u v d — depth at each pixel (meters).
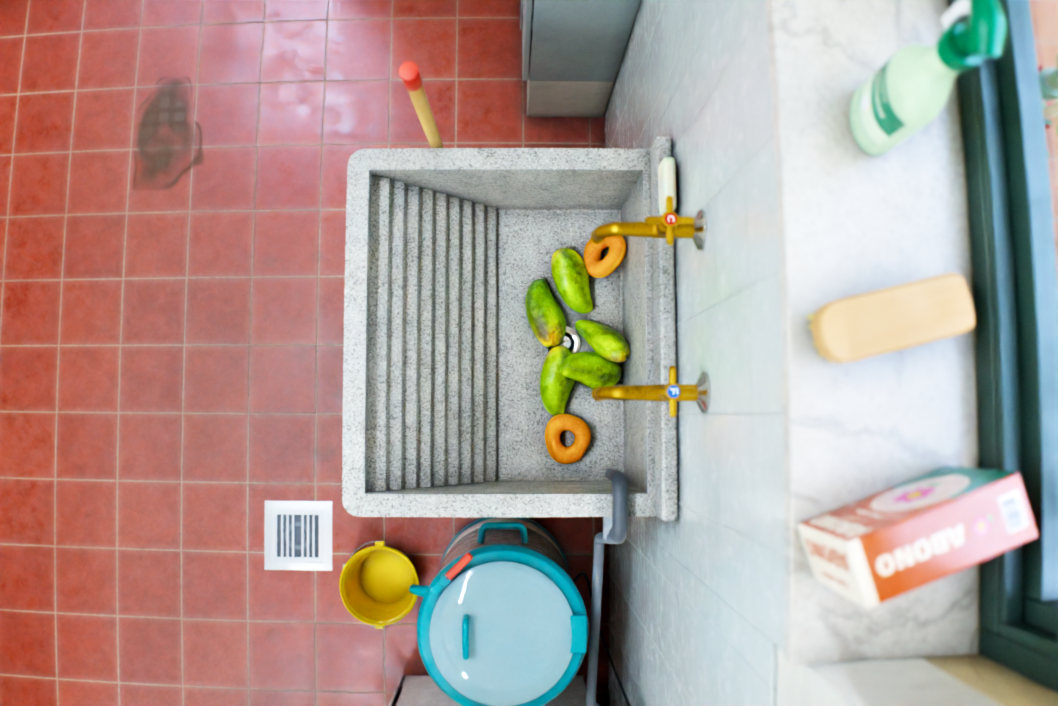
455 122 2.320
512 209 1.690
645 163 1.416
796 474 0.760
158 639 2.209
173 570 2.223
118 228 2.292
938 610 0.752
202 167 2.306
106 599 2.216
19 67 2.327
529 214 1.692
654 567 1.528
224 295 2.280
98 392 2.258
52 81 2.324
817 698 0.712
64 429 2.249
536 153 1.416
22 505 2.232
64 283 2.279
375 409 1.420
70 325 2.271
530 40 1.832
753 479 0.908
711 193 1.097
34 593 2.215
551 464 1.656
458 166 1.413
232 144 2.312
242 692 2.200
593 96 2.163
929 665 0.727
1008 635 0.704
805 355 0.769
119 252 2.287
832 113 0.786
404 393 1.473
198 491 2.240
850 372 0.768
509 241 1.688
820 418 0.764
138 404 2.256
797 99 0.787
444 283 1.554
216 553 2.228
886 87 0.696
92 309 2.275
